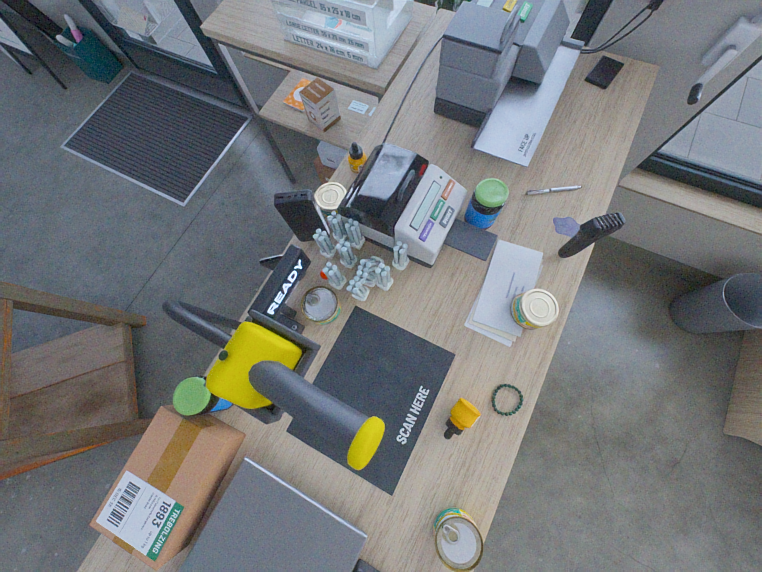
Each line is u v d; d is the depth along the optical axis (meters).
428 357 0.676
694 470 1.378
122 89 2.319
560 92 0.789
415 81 0.911
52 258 1.931
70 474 1.552
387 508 0.600
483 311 0.694
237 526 0.567
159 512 0.548
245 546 0.557
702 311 1.399
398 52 0.991
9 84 2.427
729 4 0.743
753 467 1.366
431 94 0.893
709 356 1.510
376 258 0.706
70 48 2.103
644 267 1.660
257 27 1.071
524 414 0.632
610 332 1.574
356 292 0.611
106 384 1.514
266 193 1.964
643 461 1.401
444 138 0.845
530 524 1.361
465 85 0.744
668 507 1.345
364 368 0.678
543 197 0.772
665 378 1.494
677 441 1.415
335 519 0.559
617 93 0.849
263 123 1.513
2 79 2.449
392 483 0.610
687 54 0.856
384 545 0.583
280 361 0.289
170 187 2.026
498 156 0.746
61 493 1.529
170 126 2.181
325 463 0.630
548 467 1.419
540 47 0.730
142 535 0.540
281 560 0.547
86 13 2.033
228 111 2.183
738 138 1.848
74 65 2.440
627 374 1.511
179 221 1.947
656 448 1.412
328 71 1.000
